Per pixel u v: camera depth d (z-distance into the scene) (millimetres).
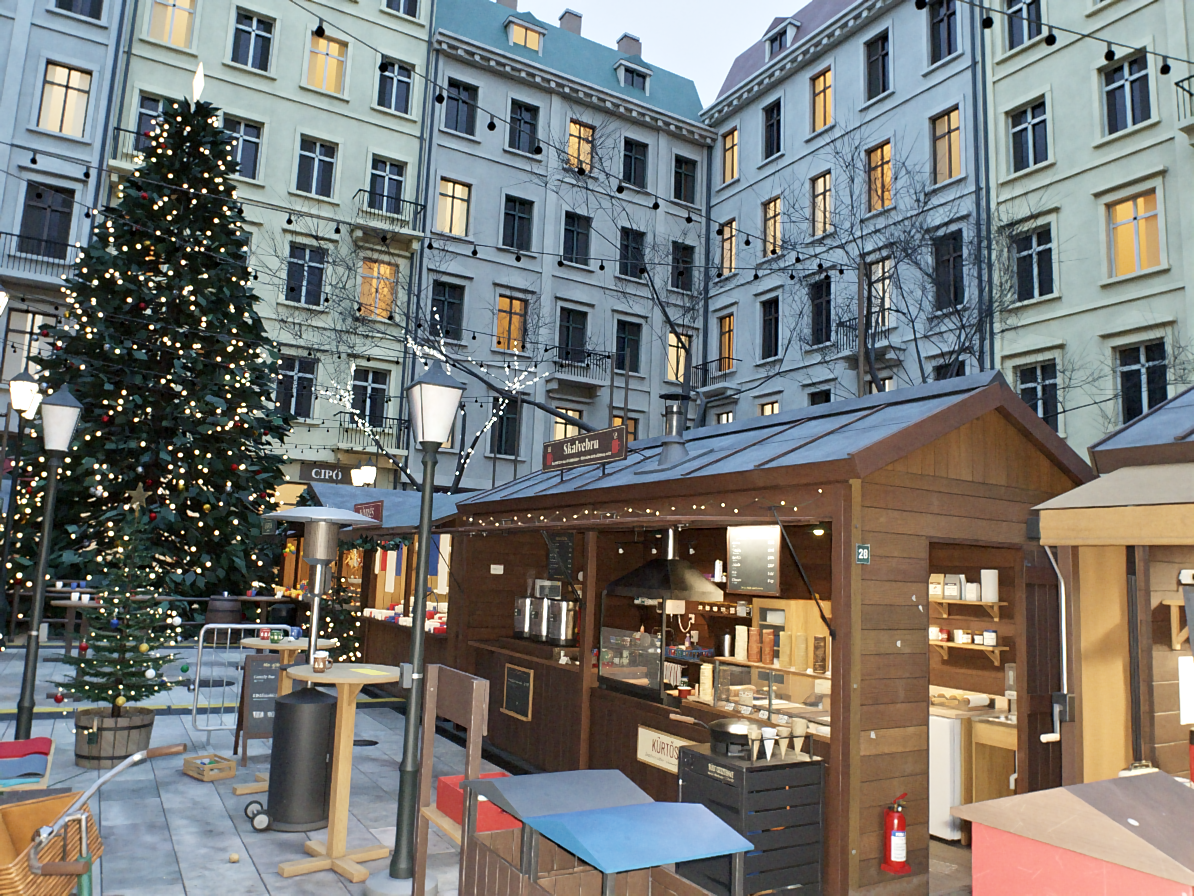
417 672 4594
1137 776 1373
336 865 4754
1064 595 3484
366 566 12830
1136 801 1282
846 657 4541
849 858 4434
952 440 5188
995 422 5424
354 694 4902
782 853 4335
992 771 5863
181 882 4465
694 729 5629
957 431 5221
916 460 5003
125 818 5483
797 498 4974
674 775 5786
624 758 6325
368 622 12348
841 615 4557
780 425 6748
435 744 8267
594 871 2689
